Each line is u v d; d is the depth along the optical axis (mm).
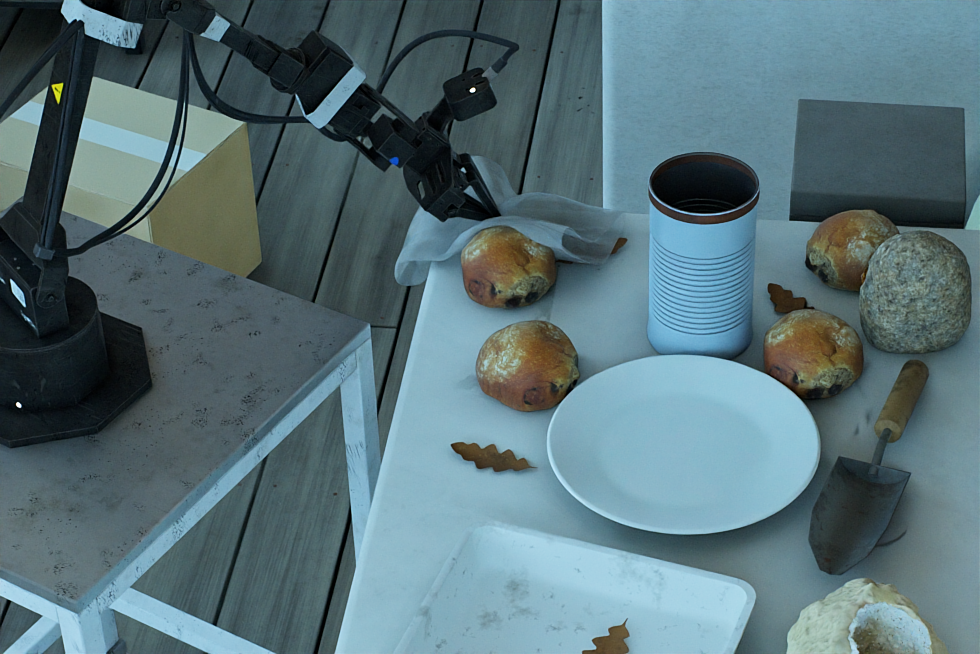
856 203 2571
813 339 2305
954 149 2628
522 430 2302
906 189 2569
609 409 2302
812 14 3039
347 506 3334
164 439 2271
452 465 2264
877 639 1987
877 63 3071
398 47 4314
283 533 3294
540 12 4397
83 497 2208
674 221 2277
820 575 2129
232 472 2264
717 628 2077
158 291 2459
